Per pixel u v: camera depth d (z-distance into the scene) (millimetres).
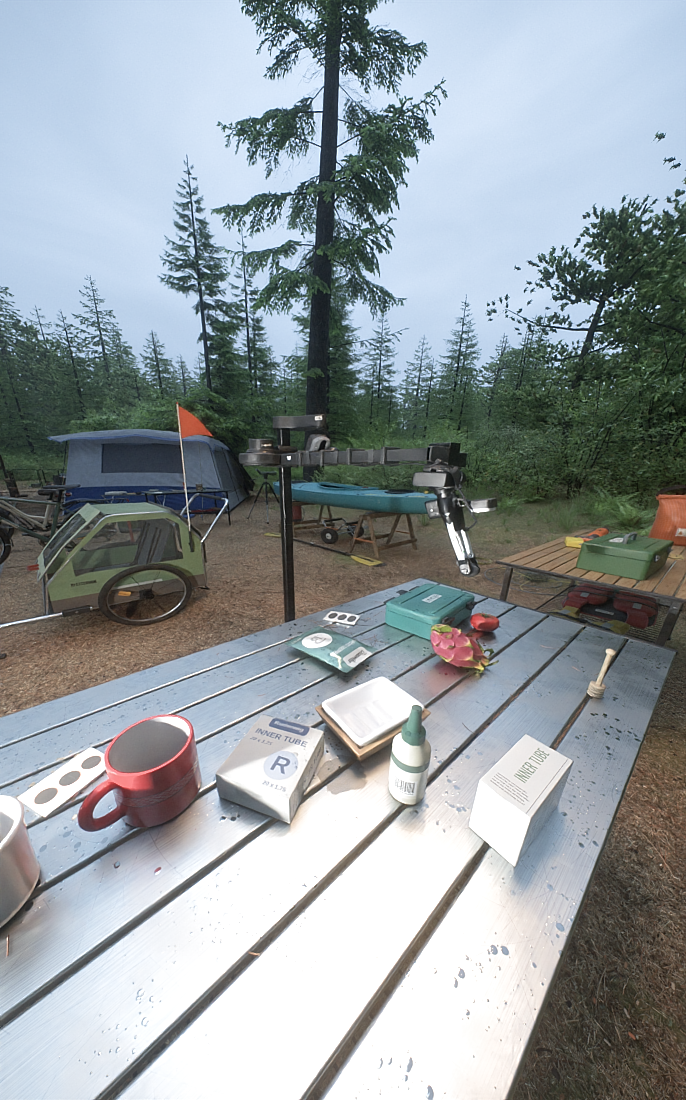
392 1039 211
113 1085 195
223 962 243
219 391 15605
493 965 243
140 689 539
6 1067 200
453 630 599
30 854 278
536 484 6869
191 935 257
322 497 3902
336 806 355
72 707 498
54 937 255
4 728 457
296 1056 205
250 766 359
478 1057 205
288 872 297
